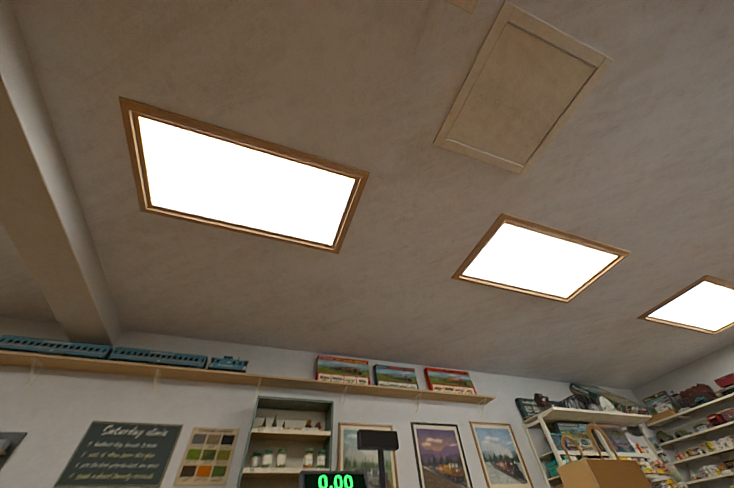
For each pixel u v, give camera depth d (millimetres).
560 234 2225
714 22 1383
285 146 1657
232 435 2421
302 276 2386
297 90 1470
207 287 2405
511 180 1897
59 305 2192
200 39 1309
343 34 1328
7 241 1978
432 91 1511
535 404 3648
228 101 1484
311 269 2338
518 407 3588
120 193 1790
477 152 1735
